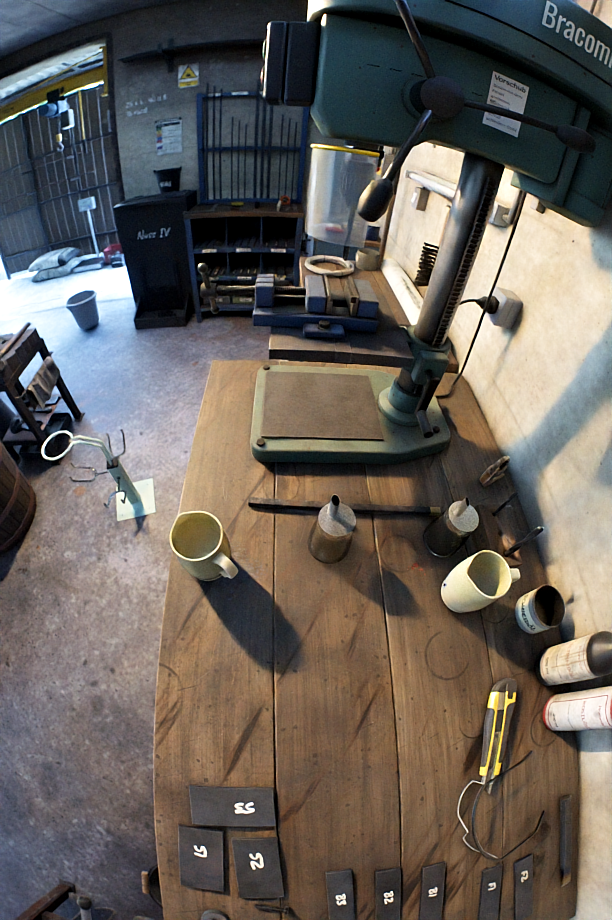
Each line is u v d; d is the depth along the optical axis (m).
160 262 2.163
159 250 2.083
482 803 0.283
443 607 0.475
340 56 0.172
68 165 2.383
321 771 0.329
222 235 2.183
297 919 0.170
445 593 0.456
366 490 0.597
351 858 0.243
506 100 0.183
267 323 0.469
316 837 0.266
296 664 0.418
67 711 0.910
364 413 0.656
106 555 1.336
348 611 0.468
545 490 0.542
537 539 0.555
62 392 1.615
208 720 0.360
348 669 0.417
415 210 1.057
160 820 0.259
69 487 1.519
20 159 2.060
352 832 0.271
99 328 2.418
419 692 0.397
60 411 1.778
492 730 0.342
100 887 0.434
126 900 0.423
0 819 0.486
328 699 0.390
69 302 2.219
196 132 1.619
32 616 1.112
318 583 0.491
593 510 0.419
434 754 0.340
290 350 0.444
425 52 0.135
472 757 0.332
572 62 0.102
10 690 0.890
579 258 0.391
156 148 1.665
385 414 0.656
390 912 0.171
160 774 0.303
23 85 1.354
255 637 0.436
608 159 0.201
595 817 0.198
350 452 0.602
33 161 2.160
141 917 0.346
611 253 0.318
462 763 0.328
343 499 0.583
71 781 0.730
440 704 0.385
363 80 0.195
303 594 0.480
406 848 0.249
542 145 0.218
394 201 1.151
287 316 0.461
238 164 1.833
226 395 0.718
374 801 0.301
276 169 1.928
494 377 0.708
